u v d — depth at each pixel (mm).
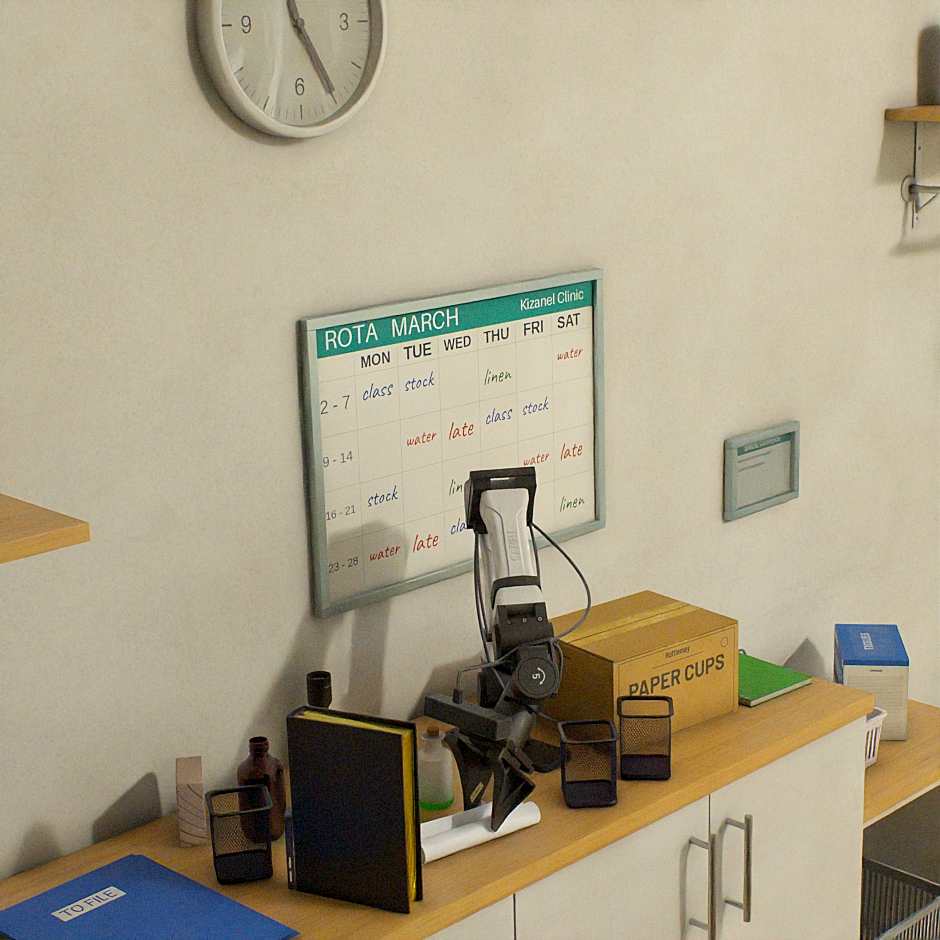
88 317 2177
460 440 2658
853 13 3196
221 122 2268
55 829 2270
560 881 2267
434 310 2575
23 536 1863
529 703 2232
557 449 2815
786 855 2637
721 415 3118
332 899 2129
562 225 2748
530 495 2421
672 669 2554
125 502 2261
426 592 2672
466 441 2667
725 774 2468
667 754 2420
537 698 2199
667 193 2913
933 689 3815
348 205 2439
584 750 2540
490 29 2572
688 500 3092
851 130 3253
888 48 3293
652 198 2889
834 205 3254
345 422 2491
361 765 2061
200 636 2383
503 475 2405
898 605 3653
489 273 2653
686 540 3107
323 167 2397
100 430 2217
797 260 3201
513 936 2219
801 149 3154
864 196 3318
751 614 3285
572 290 2778
